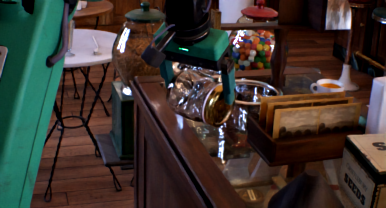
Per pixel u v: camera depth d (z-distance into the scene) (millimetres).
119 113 1608
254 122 1051
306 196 743
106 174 3152
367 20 4863
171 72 991
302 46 5737
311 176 750
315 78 1453
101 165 3246
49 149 3399
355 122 1044
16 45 491
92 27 5757
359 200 858
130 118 1599
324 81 1295
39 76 500
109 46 2800
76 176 3113
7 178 482
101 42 2862
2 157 477
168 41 858
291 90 1293
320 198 742
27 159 505
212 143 1754
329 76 4890
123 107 1583
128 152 1636
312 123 1016
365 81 4815
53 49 512
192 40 872
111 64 4945
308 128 1018
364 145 878
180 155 1041
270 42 1652
